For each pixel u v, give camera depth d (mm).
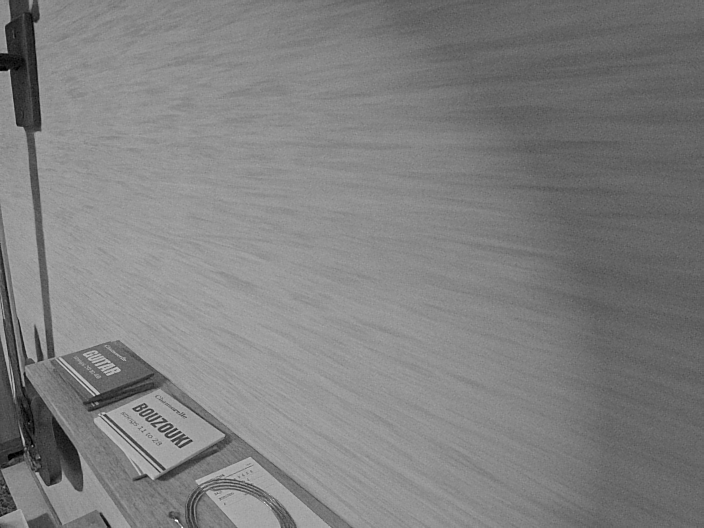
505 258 171
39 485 1870
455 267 187
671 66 123
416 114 182
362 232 219
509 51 151
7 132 682
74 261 604
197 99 292
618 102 133
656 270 137
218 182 300
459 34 161
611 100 134
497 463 198
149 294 441
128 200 417
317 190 234
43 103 521
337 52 202
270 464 346
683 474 147
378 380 239
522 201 161
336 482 293
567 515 181
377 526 274
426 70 174
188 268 365
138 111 355
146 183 380
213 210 314
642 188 135
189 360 414
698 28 117
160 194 366
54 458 927
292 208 252
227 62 259
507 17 148
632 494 160
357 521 288
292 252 263
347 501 290
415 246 199
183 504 313
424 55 173
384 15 180
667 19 121
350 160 213
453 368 202
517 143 157
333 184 225
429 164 183
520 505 196
